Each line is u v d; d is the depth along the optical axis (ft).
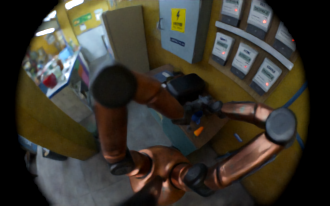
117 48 4.139
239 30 1.121
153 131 5.119
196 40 1.907
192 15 1.480
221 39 1.528
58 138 2.156
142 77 0.683
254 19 0.714
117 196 3.161
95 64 10.274
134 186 1.310
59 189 2.599
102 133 0.711
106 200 2.956
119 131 0.774
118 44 4.013
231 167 0.664
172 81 2.558
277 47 0.664
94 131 4.067
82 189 3.058
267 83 1.123
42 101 1.705
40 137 1.547
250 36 1.012
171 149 1.701
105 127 0.683
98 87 0.488
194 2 1.204
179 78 2.625
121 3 4.271
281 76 0.872
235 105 1.024
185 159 1.578
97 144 4.668
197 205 2.868
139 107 6.040
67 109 4.300
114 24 3.141
